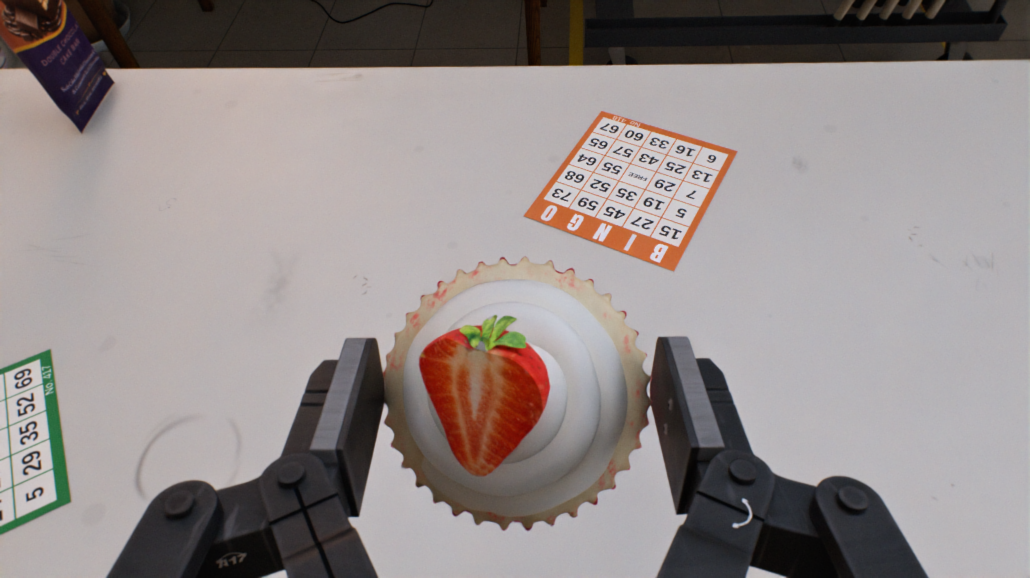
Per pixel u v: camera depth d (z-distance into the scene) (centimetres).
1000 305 45.0
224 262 50.5
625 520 37.5
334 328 46.4
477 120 59.4
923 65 61.1
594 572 35.9
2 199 55.9
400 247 50.6
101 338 46.8
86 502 39.6
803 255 48.4
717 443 13.2
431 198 53.7
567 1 209.1
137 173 57.1
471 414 14.0
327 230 52.1
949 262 47.4
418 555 36.8
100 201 55.2
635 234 50.3
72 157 58.7
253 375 44.3
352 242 51.2
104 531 38.5
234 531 12.0
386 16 208.6
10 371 45.4
